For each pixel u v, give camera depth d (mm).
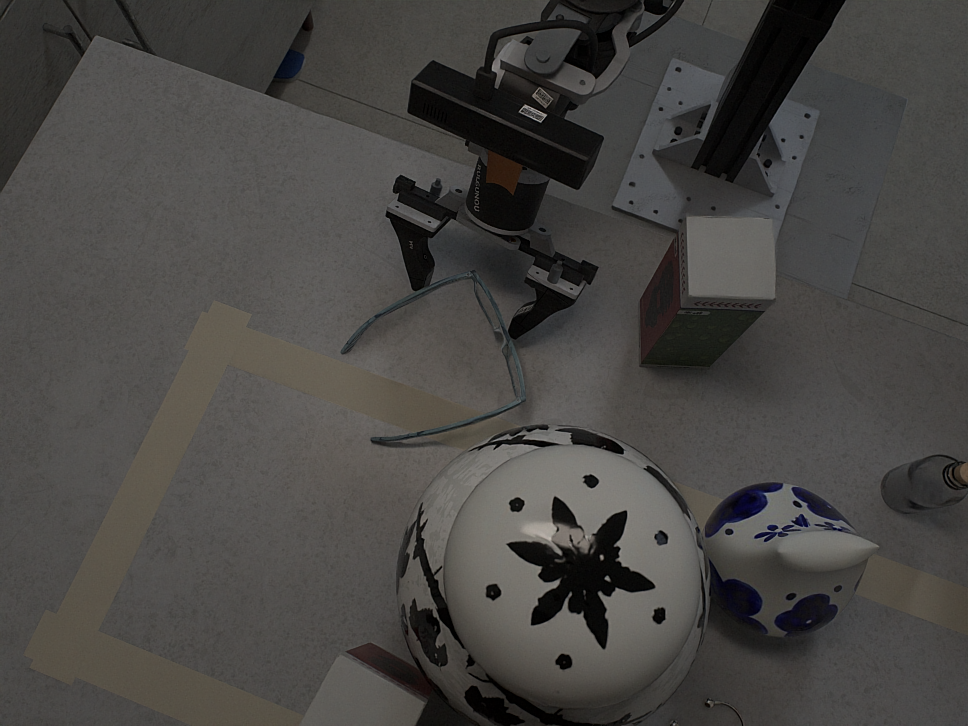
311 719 487
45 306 736
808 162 1170
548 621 395
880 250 1652
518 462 436
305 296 743
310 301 742
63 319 733
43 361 722
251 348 729
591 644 394
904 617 678
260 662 659
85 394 715
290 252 754
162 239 755
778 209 1138
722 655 667
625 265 757
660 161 1155
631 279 753
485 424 714
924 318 1615
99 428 707
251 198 768
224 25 1329
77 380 718
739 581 590
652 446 712
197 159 778
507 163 592
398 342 733
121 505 690
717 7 1801
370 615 670
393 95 1727
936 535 696
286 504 693
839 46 1780
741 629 673
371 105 1719
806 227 1143
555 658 395
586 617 394
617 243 763
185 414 711
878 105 1197
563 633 394
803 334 742
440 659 479
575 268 658
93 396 715
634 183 1147
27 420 708
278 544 684
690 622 416
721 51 1217
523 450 502
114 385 718
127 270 746
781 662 666
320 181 774
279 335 733
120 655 658
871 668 666
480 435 712
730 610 615
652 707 486
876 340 742
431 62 546
